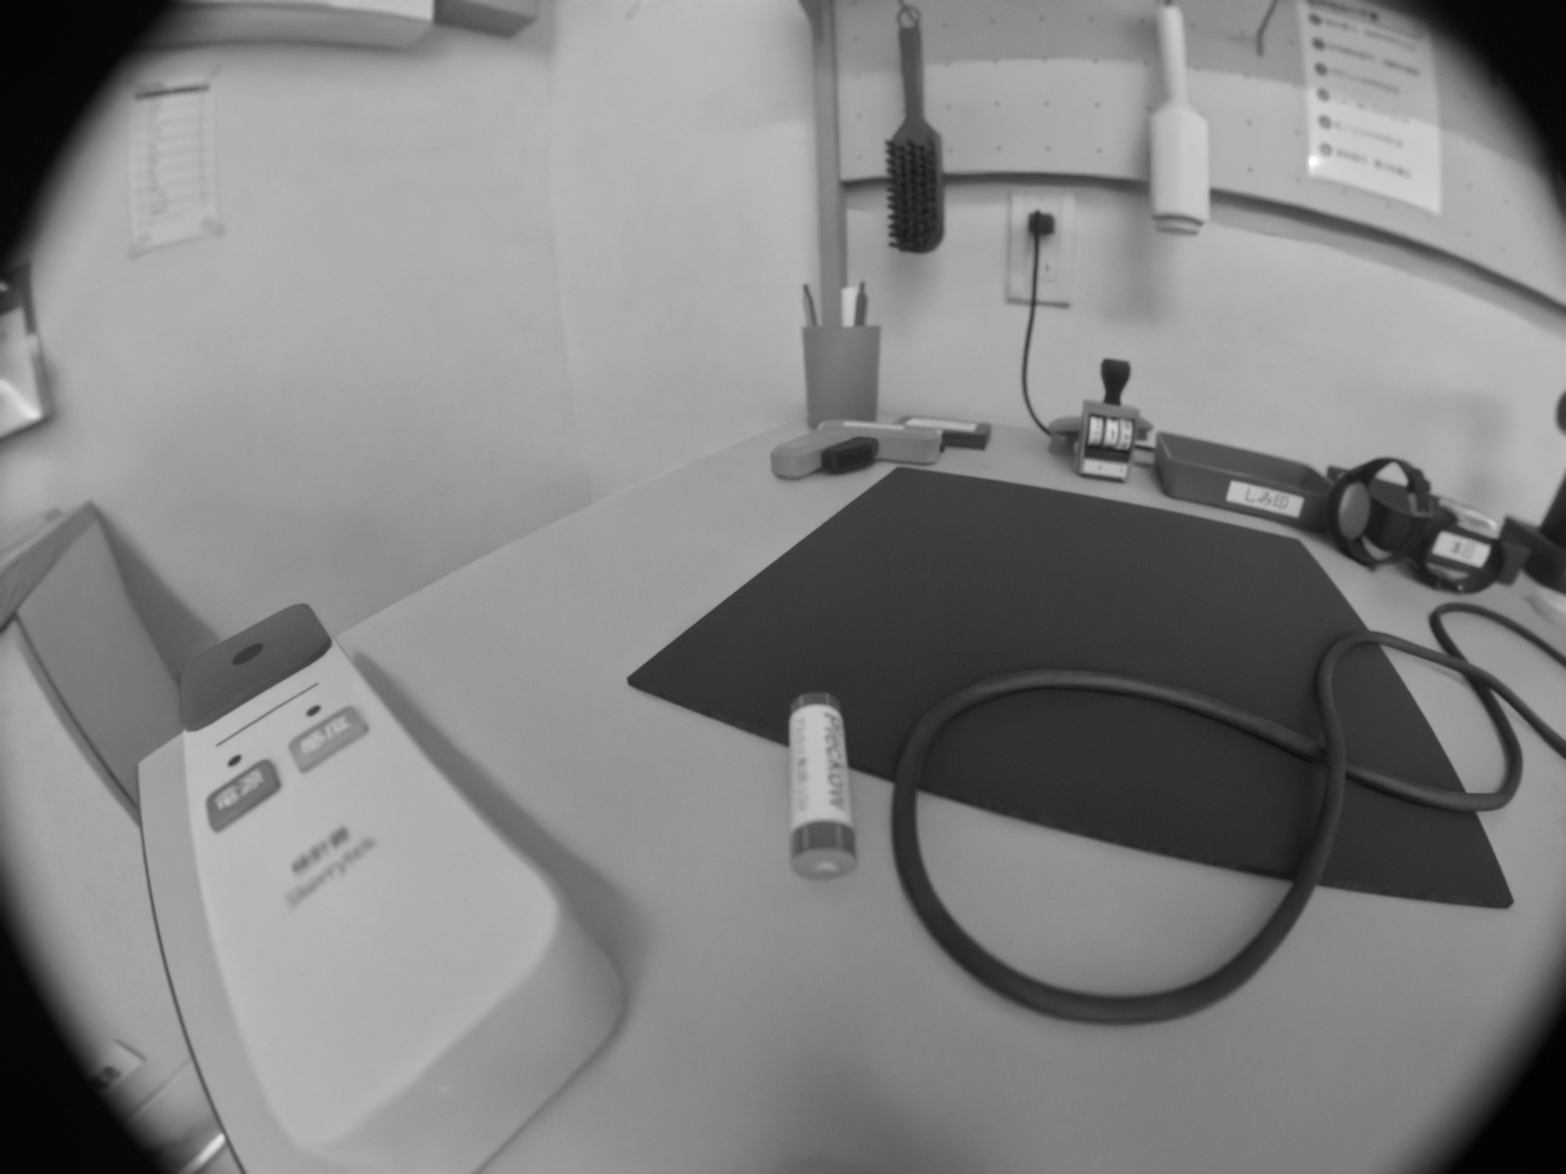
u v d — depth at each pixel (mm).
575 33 548
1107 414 367
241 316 376
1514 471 275
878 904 111
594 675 191
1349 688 149
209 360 357
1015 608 216
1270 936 79
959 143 435
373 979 53
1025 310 520
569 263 767
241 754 89
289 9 208
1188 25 263
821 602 226
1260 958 76
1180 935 92
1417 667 157
